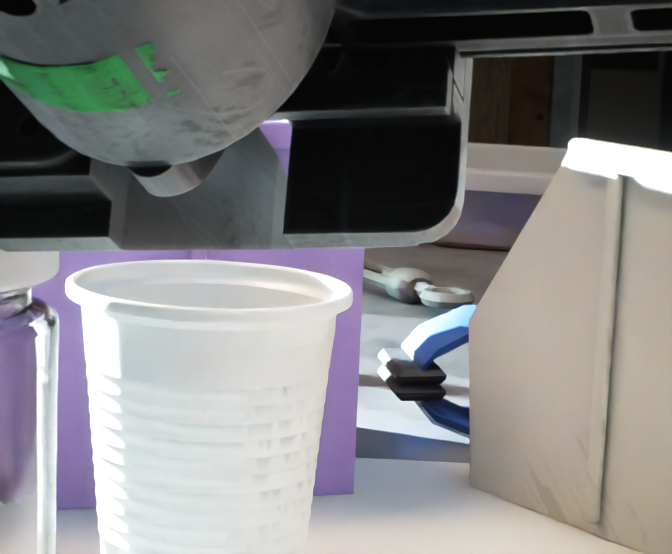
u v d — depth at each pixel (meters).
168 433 0.469
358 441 0.787
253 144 0.388
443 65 0.311
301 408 0.478
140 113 0.292
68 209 0.337
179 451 0.469
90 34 0.269
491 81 3.627
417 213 0.321
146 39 0.274
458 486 0.720
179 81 0.286
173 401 0.466
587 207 0.657
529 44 0.315
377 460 0.750
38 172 0.328
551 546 0.654
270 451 0.475
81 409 0.662
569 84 4.122
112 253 0.654
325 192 0.326
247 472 0.473
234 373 0.464
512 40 0.313
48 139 0.326
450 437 0.801
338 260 0.682
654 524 0.645
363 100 0.313
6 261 0.388
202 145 0.304
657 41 0.310
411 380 0.777
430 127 0.324
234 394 0.466
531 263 0.682
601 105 7.067
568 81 4.121
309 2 0.298
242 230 0.383
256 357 0.465
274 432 0.474
